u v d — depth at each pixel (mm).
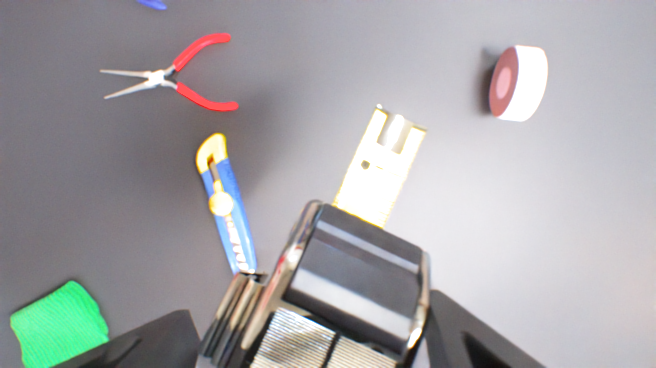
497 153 446
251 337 107
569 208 450
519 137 444
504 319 464
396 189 187
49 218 460
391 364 108
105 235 461
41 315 453
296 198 454
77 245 463
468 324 110
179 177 454
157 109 447
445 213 453
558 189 449
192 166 452
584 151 444
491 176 448
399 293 114
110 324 472
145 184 455
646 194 448
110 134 450
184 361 116
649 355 465
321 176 451
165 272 465
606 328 463
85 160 453
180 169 453
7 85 447
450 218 454
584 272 457
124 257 464
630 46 433
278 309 108
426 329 114
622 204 449
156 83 435
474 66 437
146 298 468
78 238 462
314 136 447
